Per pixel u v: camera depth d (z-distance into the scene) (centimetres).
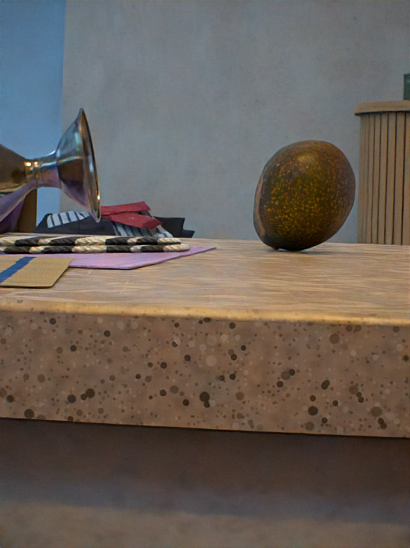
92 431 48.8
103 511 48.9
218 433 48.2
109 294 51.3
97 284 57.0
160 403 46.4
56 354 46.8
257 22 336.9
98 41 342.4
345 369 45.5
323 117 336.0
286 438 47.9
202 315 46.2
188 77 339.9
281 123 337.5
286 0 335.6
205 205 341.1
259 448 48.1
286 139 337.5
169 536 48.7
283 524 48.1
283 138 337.6
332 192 98.2
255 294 53.6
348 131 335.4
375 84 333.9
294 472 48.0
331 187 98.1
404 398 45.3
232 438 48.2
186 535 48.6
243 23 337.3
